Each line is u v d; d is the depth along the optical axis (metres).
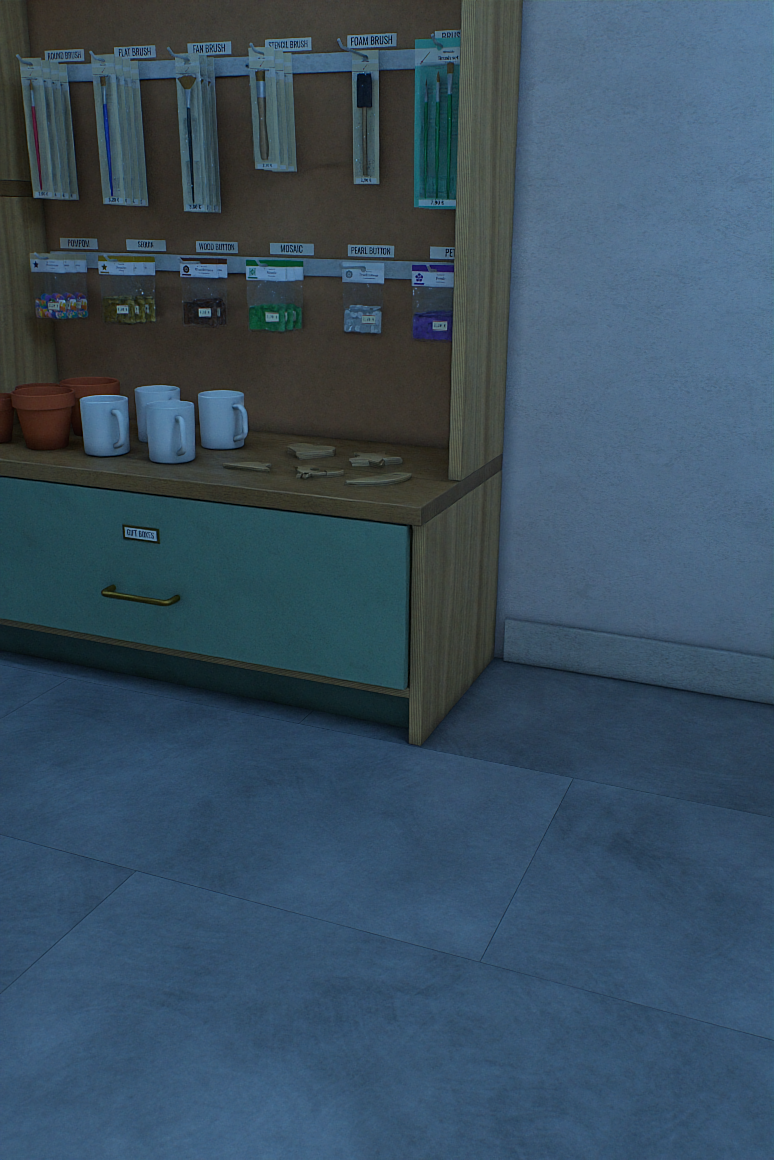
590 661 2.018
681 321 1.796
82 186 2.137
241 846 1.471
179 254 2.100
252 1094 1.059
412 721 1.744
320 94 1.906
